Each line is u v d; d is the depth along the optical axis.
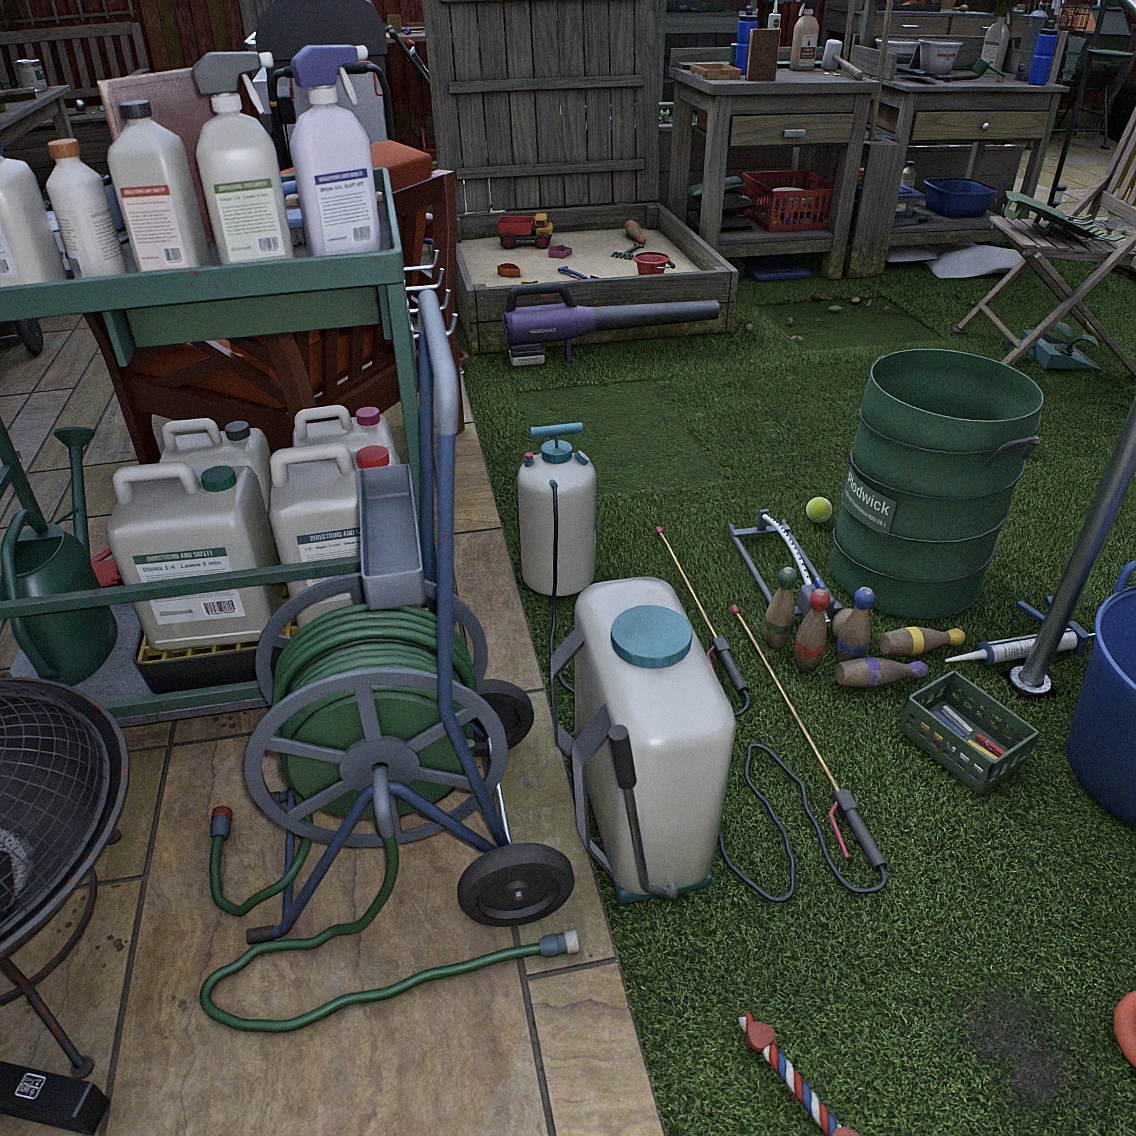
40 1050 1.188
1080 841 1.472
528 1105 1.142
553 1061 1.189
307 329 1.252
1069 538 2.207
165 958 1.308
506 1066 1.184
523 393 2.896
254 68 1.029
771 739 1.673
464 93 3.549
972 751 1.524
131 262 1.239
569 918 1.367
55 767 1.292
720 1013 1.256
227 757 1.633
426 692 1.162
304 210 1.137
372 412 1.674
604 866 1.351
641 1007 1.265
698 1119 1.138
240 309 1.214
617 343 3.206
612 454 2.572
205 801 1.550
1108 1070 1.166
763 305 3.548
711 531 2.248
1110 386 2.957
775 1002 1.262
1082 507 2.320
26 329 3.098
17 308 1.069
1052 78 3.938
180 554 1.411
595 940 1.336
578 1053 1.197
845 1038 1.221
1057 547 2.162
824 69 3.519
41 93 3.816
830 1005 1.253
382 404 2.285
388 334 1.231
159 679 1.526
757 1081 1.168
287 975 1.289
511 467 2.494
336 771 1.195
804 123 3.323
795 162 3.884
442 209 2.280
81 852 1.064
